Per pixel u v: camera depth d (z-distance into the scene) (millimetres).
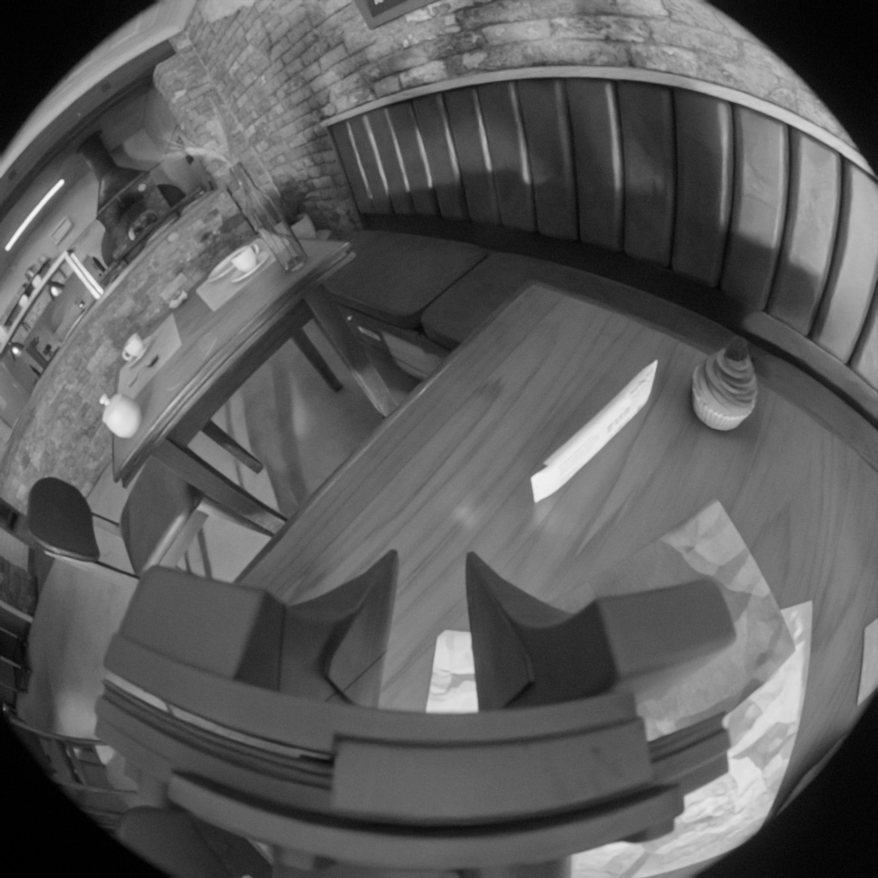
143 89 1538
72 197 2500
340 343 886
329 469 1358
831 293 346
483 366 373
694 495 234
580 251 880
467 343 399
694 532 219
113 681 1058
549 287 412
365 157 1136
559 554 251
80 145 1496
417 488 319
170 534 816
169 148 2843
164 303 2061
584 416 305
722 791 88
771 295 504
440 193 1051
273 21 674
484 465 311
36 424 1527
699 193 487
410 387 1457
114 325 1825
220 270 942
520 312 402
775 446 221
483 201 963
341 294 1161
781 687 118
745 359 206
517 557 260
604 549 241
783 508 193
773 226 391
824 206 245
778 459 214
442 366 391
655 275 751
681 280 697
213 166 1778
